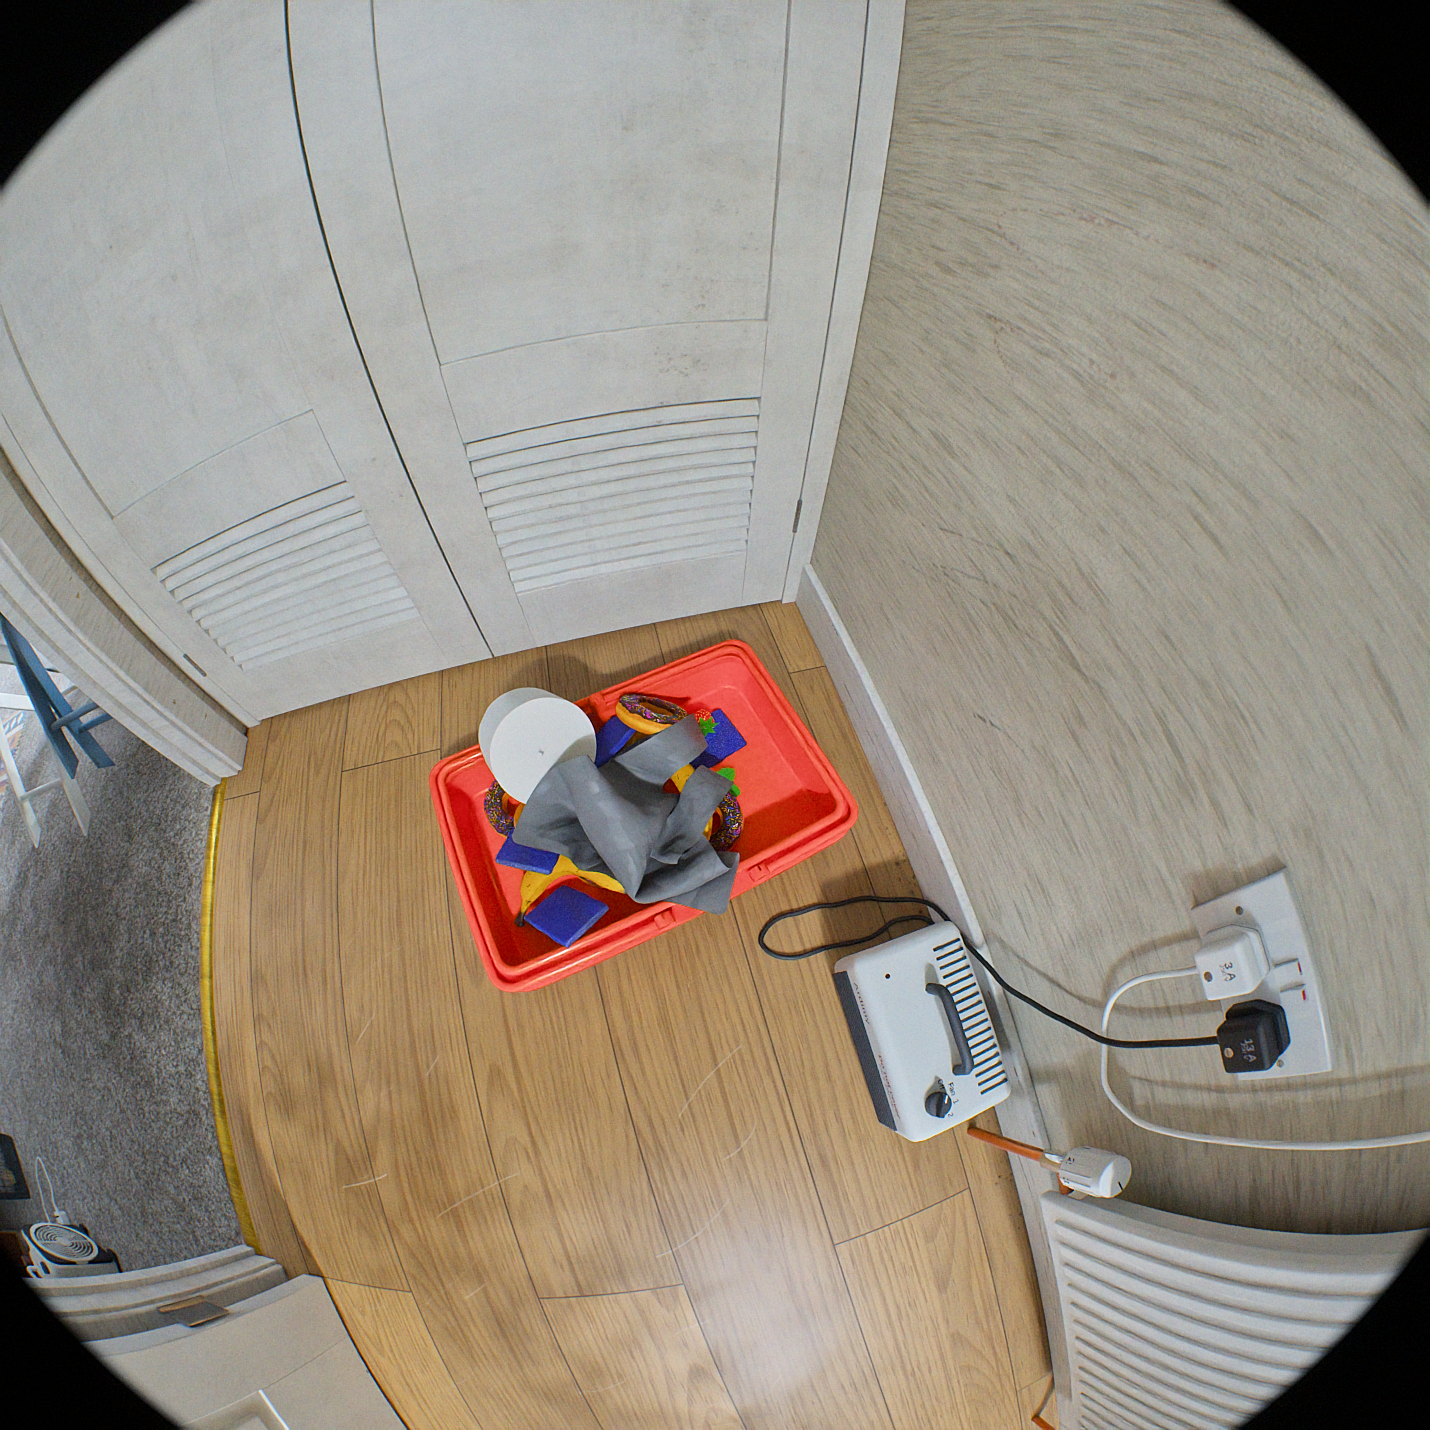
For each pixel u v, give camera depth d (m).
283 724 0.769
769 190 0.343
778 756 0.759
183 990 0.507
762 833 0.700
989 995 0.512
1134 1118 0.263
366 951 0.591
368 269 0.303
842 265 0.421
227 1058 0.470
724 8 0.156
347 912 0.616
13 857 0.521
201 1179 0.341
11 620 0.252
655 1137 0.499
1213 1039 0.207
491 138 0.240
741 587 0.851
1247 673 0.202
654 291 0.423
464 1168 0.456
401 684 0.816
